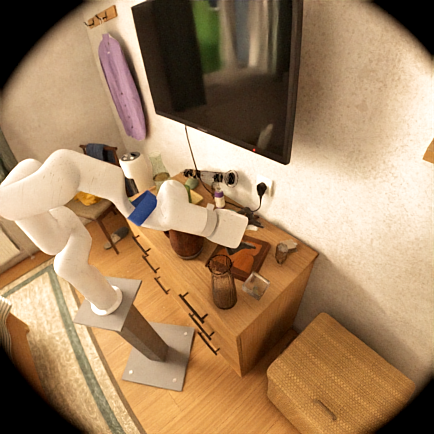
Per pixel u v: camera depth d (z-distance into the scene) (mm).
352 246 752
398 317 736
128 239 2114
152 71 837
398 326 753
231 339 763
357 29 424
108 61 1342
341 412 632
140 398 1172
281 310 939
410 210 544
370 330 882
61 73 1571
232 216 613
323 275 945
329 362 753
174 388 1198
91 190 499
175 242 828
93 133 1976
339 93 535
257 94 538
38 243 562
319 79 554
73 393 1171
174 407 1136
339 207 715
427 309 628
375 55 429
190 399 1164
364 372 712
